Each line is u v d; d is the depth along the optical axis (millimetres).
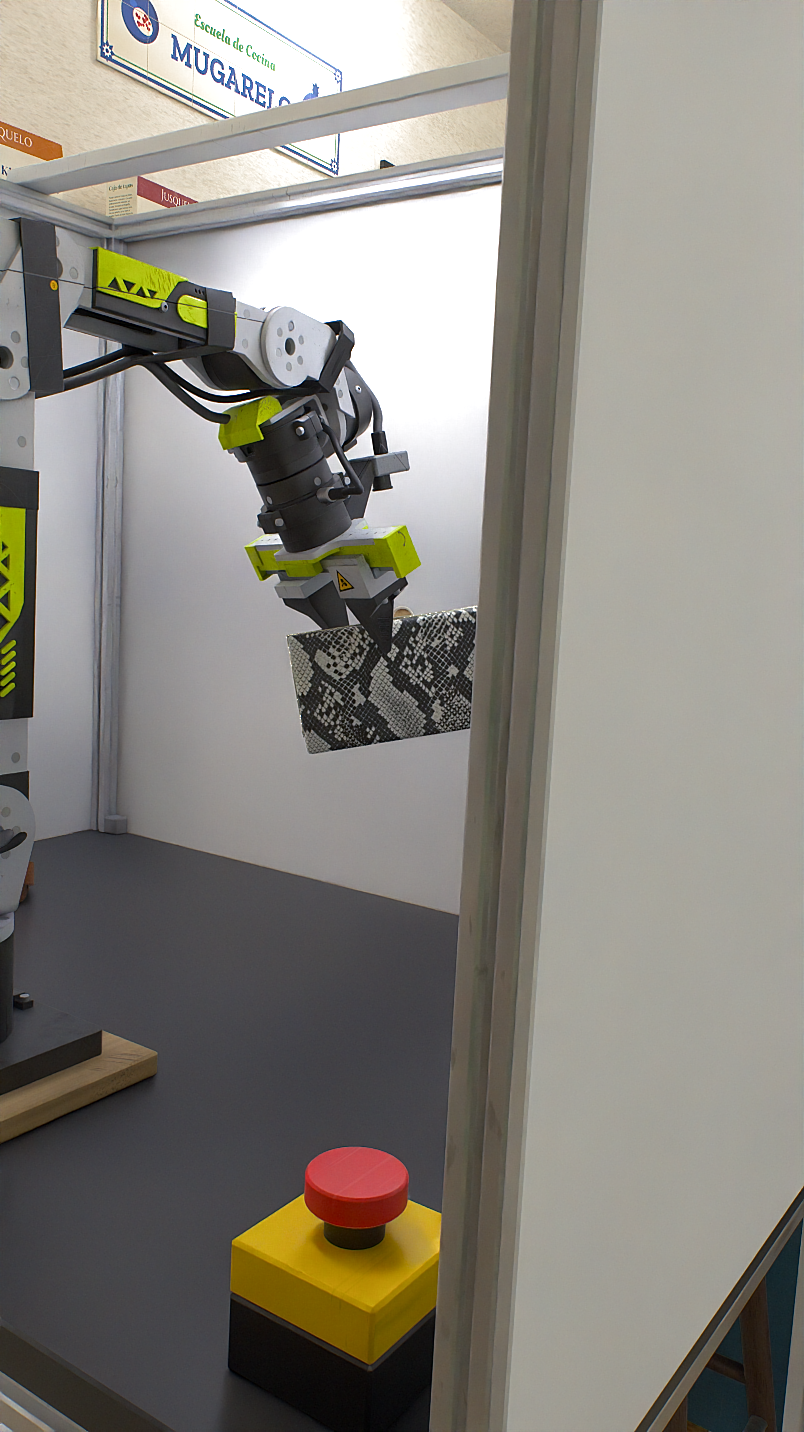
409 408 1035
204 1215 551
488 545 313
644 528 340
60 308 650
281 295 1108
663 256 330
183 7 2782
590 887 338
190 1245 527
